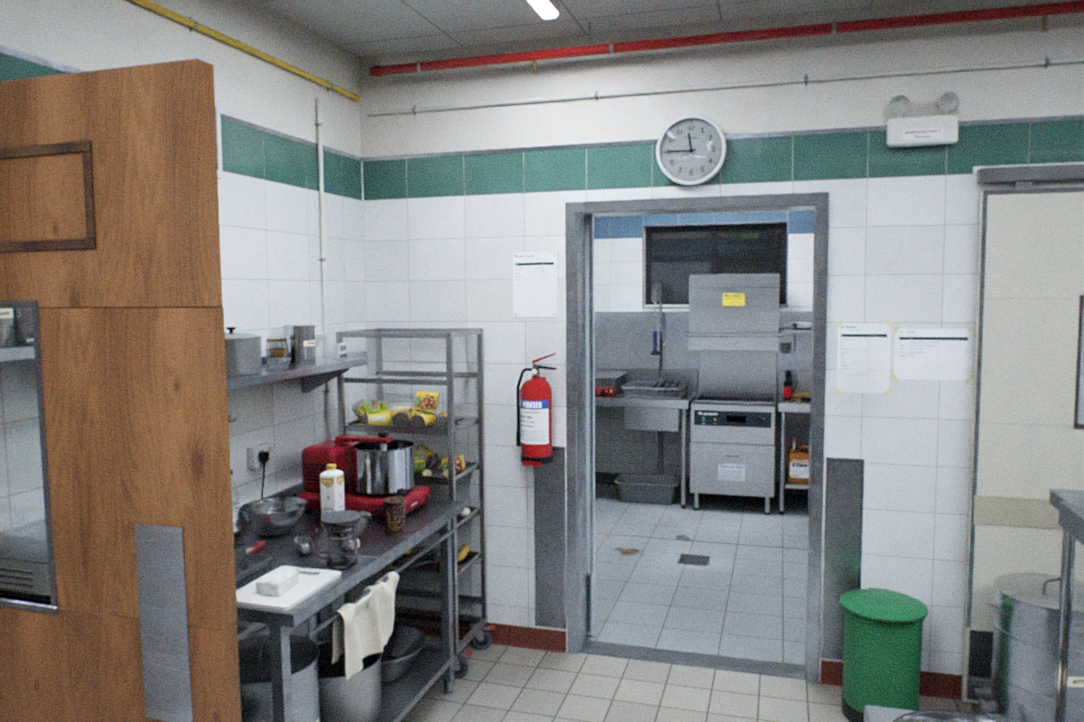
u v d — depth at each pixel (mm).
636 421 6561
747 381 6792
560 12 3327
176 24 2743
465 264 3859
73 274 1366
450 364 3446
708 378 6883
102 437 1377
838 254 3379
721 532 5771
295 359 3224
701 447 6280
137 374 1344
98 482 1388
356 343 3951
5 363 2150
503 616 3957
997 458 3218
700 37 3307
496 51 3733
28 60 2193
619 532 5796
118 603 1398
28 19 2199
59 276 1375
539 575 3884
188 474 1332
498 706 3368
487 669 3702
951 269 3260
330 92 3692
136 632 1392
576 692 3481
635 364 7108
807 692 3457
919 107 3249
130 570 1384
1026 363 3160
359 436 3292
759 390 6770
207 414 1311
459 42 3717
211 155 1296
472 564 3981
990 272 3170
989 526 3247
